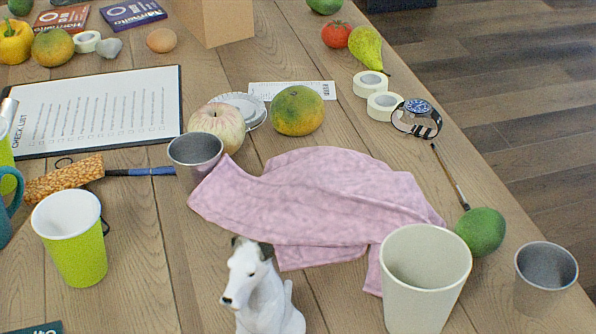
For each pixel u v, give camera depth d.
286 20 1.246
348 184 0.775
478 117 2.374
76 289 0.731
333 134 0.952
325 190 0.765
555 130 2.305
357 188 0.766
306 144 0.935
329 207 0.769
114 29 1.222
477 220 0.721
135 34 1.219
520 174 2.115
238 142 0.888
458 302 0.706
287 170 0.835
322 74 1.083
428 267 0.678
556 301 0.657
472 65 2.669
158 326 0.690
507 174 2.117
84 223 0.752
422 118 0.979
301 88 0.928
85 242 0.689
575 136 2.275
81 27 1.230
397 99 0.986
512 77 2.594
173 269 0.755
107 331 0.685
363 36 1.077
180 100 1.027
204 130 0.866
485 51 2.763
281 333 0.616
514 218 0.806
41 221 0.712
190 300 0.719
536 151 2.210
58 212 0.733
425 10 3.081
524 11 3.088
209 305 0.713
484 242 0.717
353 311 0.702
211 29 1.140
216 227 0.808
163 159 0.916
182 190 0.864
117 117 0.993
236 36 1.174
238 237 0.533
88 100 1.035
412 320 0.627
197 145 0.866
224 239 0.792
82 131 0.968
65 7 1.339
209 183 0.822
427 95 1.028
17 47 1.108
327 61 1.116
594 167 2.135
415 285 0.695
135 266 0.759
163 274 0.749
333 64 1.108
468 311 0.695
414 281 0.692
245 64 1.114
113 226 0.813
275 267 0.755
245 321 0.575
